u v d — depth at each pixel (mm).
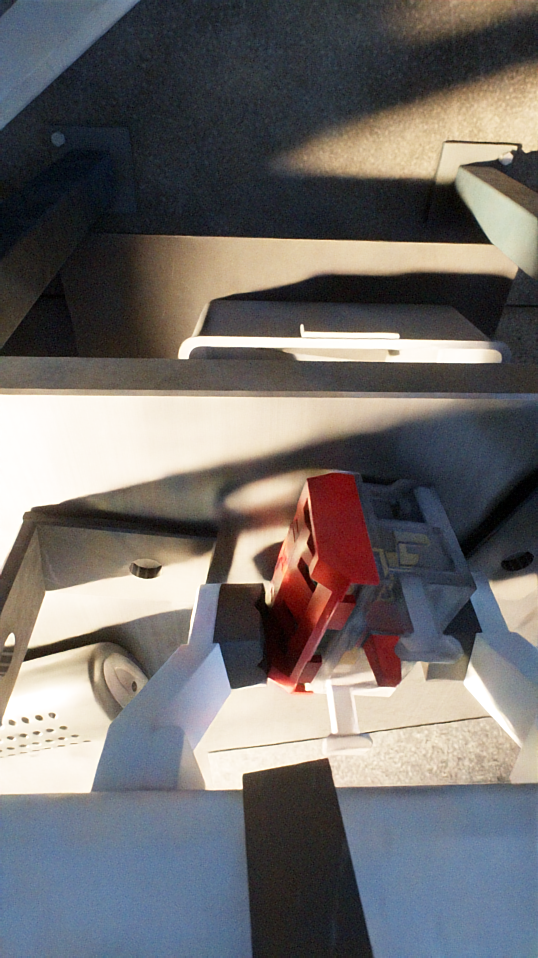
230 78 737
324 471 103
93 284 711
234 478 102
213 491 104
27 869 65
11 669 98
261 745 199
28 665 134
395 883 61
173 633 140
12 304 446
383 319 696
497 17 710
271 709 177
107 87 735
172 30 698
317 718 185
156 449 96
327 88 752
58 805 71
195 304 739
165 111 759
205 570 117
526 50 736
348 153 809
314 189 841
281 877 60
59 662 130
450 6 699
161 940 58
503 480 107
